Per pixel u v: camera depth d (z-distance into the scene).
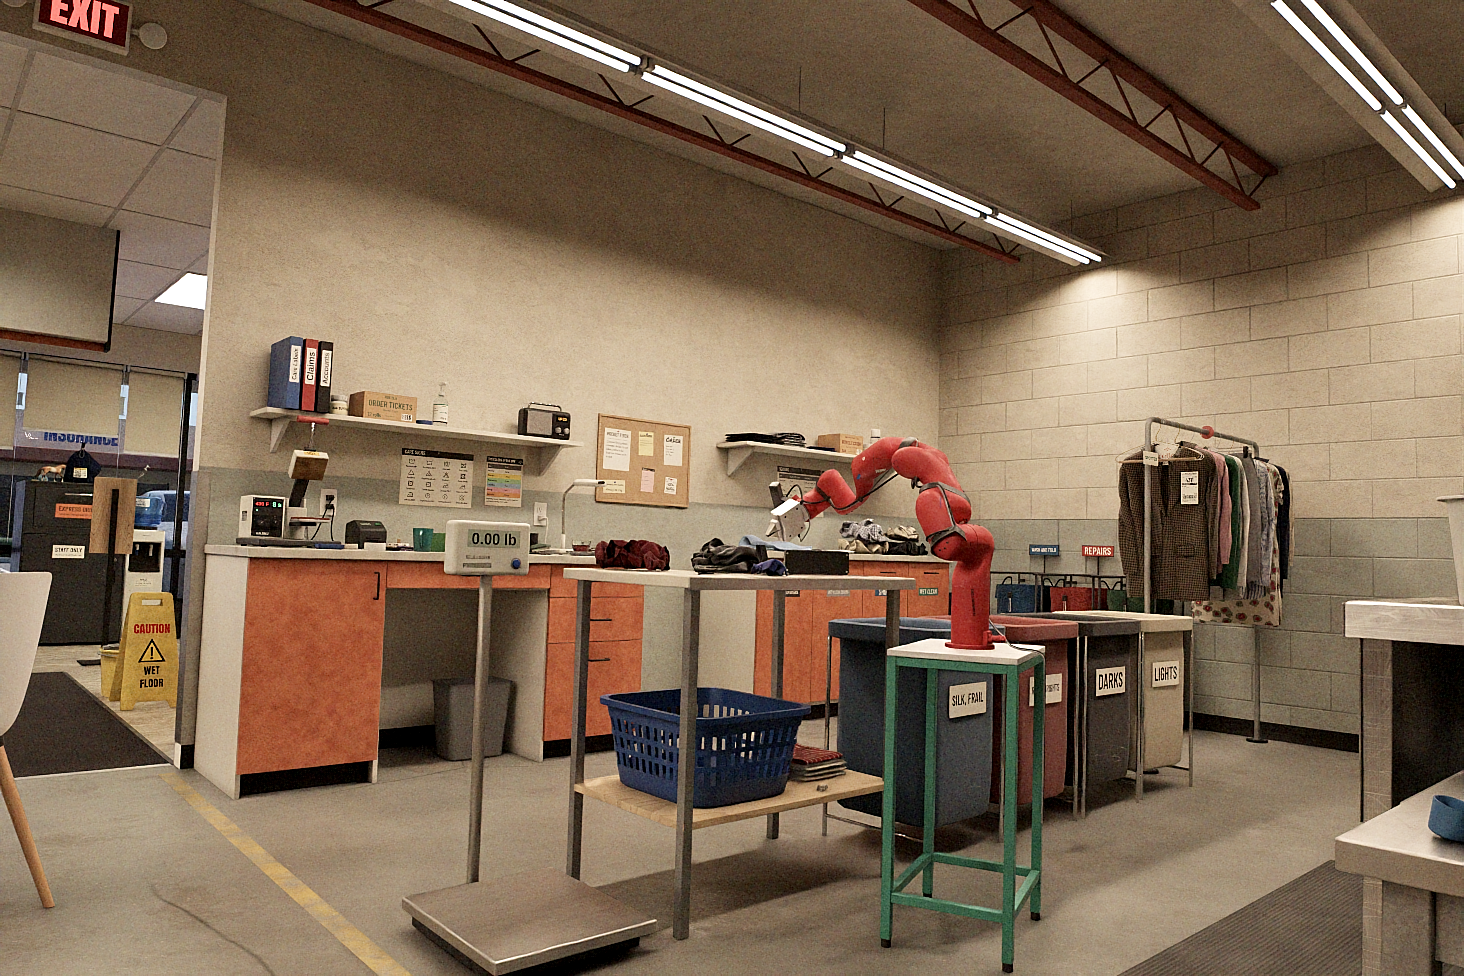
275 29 4.236
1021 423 6.697
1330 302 5.288
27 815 3.176
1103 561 6.179
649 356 5.515
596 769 4.194
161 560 8.632
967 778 3.179
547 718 4.310
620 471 5.350
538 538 5.017
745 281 6.010
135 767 3.888
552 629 4.342
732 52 4.471
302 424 4.268
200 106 4.255
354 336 4.430
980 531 2.515
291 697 3.609
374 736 3.807
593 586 4.489
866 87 4.767
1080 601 5.833
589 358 5.253
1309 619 5.260
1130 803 3.865
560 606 4.372
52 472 7.937
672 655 5.553
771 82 4.749
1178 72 4.497
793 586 2.617
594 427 5.260
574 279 5.207
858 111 5.031
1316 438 5.297
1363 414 5.131
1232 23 4.064
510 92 4.935
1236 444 5.615
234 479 4.079
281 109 4.245
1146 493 4.543
